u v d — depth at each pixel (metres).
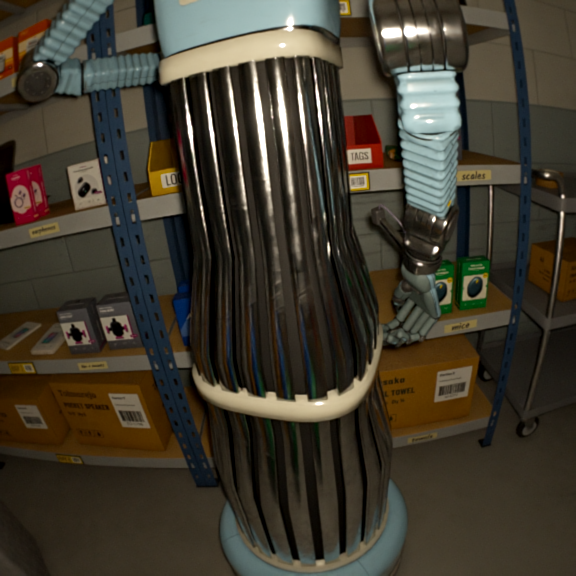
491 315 0.997
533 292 1.164
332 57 0.448
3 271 1.331
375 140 0.884
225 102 0.424
